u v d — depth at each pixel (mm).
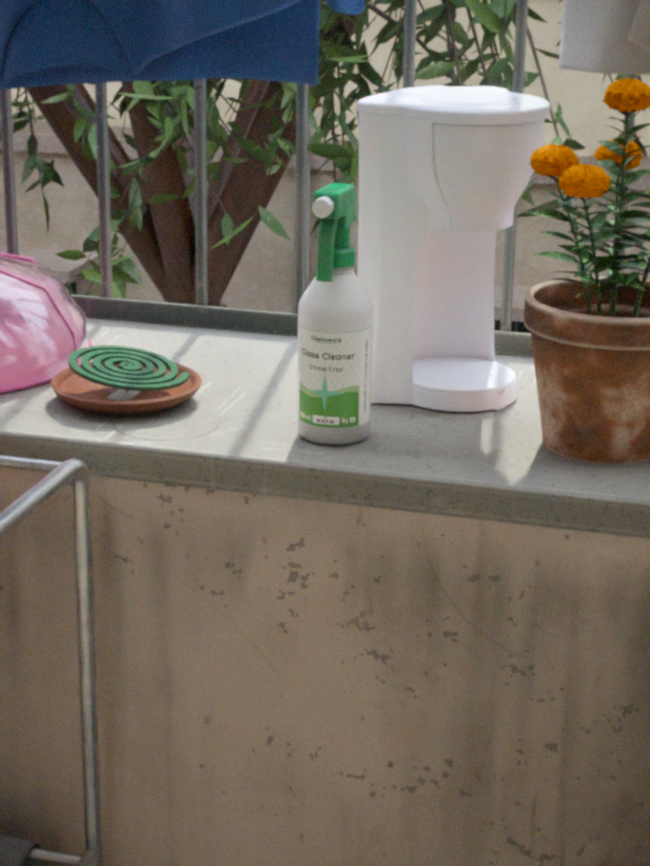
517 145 1436
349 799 1485
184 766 1522
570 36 1480
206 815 1532
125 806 1553
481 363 1589
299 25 1527
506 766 1433
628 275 1356
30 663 1532
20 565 1501
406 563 1398
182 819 1541
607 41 1458
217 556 1444
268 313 1752
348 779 1479
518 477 1357
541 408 1418
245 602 1451
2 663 1540
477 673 1412
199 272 1764
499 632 1395
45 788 1571
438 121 1418
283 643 1454
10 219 1803
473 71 4215
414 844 1482
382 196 1475
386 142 1457
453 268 1583
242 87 4707
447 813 1463
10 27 1529
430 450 1417
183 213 5228
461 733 1434
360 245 1506
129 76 1542
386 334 1515
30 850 1507
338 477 1373
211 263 5289
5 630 1528
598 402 1365
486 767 1438
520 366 1659
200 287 1769
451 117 1413
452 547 1382
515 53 1605
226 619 1461
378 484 1366
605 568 1352
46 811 1580
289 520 1415
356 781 1478
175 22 1507
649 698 1377
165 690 1501
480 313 1592
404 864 1491
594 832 1430
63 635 1512
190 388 1507
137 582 1474
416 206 1477
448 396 1510
